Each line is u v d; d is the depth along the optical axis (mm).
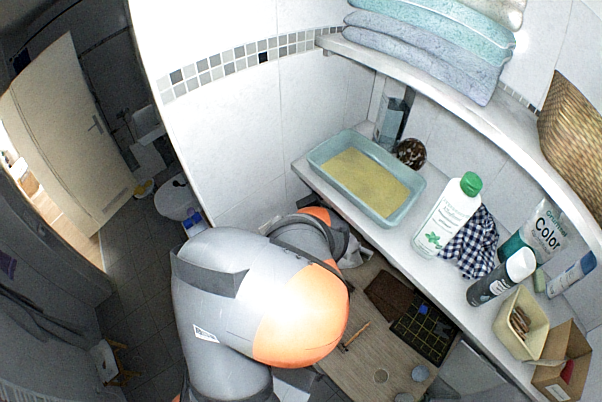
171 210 1639
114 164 1886
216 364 223
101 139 1628
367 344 765
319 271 244
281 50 420
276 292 198
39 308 574
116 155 1869
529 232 378
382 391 645
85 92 1250
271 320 188
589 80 156
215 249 219
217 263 209
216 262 210
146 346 1343
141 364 1234
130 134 2395
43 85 785
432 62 318
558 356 209
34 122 829
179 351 1378
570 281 298
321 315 199
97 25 1285
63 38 758
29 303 495
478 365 668
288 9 362
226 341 201
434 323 793
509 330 312
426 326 789
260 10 329
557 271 395
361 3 348
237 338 191
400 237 535
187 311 212
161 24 233
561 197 191
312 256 273
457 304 424
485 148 516
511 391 481
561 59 208
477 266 461
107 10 1266
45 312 679
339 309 216
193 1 242
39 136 932
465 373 735
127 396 1010
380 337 780
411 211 582
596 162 130
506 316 332
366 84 702
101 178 1786
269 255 227
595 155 129
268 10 338
